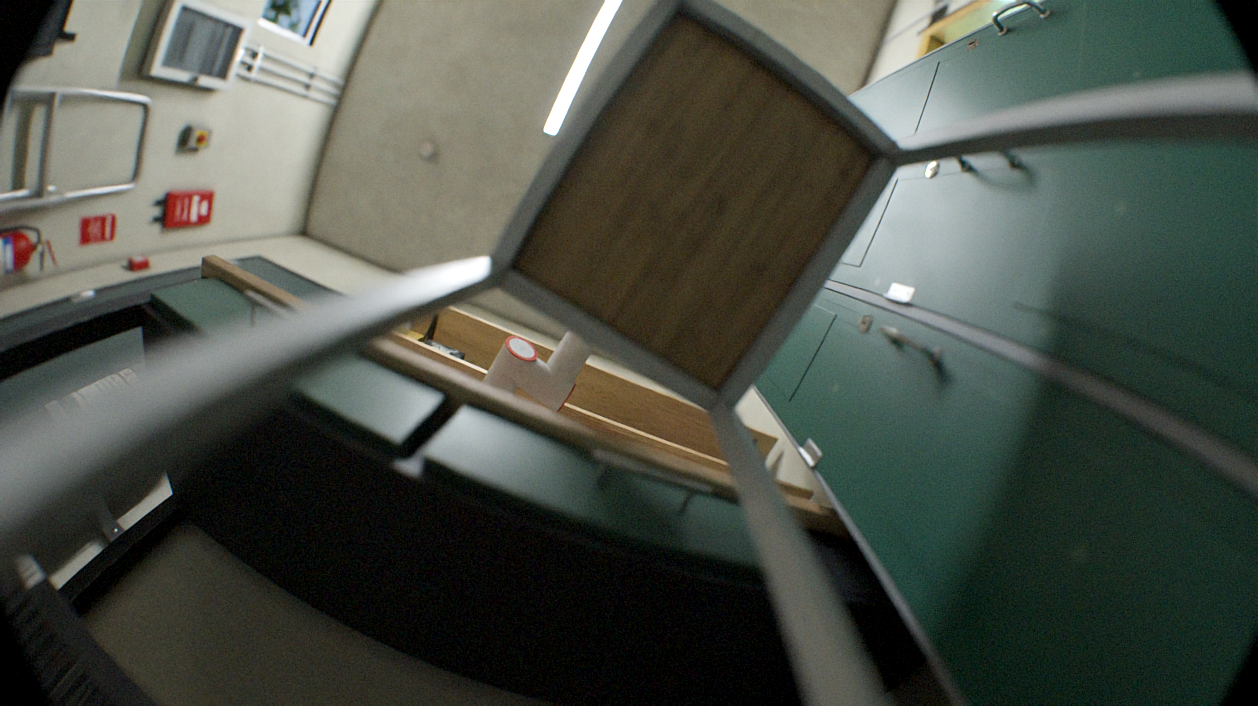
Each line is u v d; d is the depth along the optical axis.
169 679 0.207
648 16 0.364
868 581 0.478
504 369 0.826
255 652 0.347
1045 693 0.136
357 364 0.441
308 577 0.424
